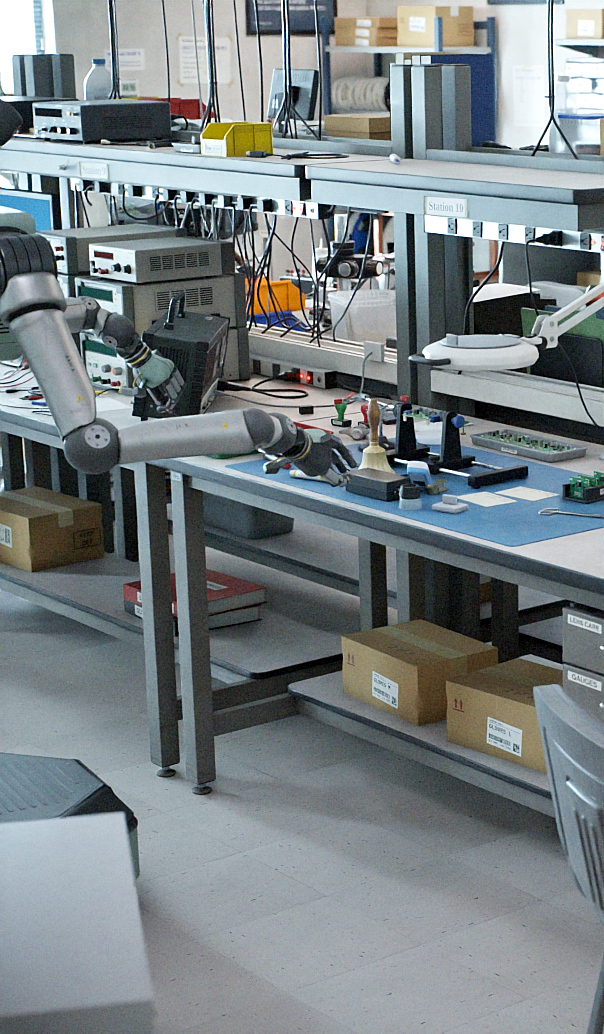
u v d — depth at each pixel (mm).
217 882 4279
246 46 10062
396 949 3972
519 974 3867
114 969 1986
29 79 6181
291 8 10183
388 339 5464
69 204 6316
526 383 4882
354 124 5334
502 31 9757
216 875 4314
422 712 4613
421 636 4799
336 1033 3646
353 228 10320
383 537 4061
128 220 6605
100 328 4552
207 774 4750
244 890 4240
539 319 3825
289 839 4500
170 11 9758
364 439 4651
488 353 3647
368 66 10550
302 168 4738
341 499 4076
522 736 4353
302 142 5222
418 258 4958
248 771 4904
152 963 3916
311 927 4068
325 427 4787
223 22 9954
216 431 3652
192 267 5222
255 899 4197
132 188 5724
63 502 6031
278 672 5022
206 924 4082
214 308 5305
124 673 5632
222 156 4991
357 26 10016
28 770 4191
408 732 4575
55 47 9412
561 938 4017
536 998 3773
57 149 5517
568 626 3665
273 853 4426
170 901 4188
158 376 4611
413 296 5024
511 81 9771
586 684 3655
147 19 9687
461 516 3932
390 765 4940
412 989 3809
